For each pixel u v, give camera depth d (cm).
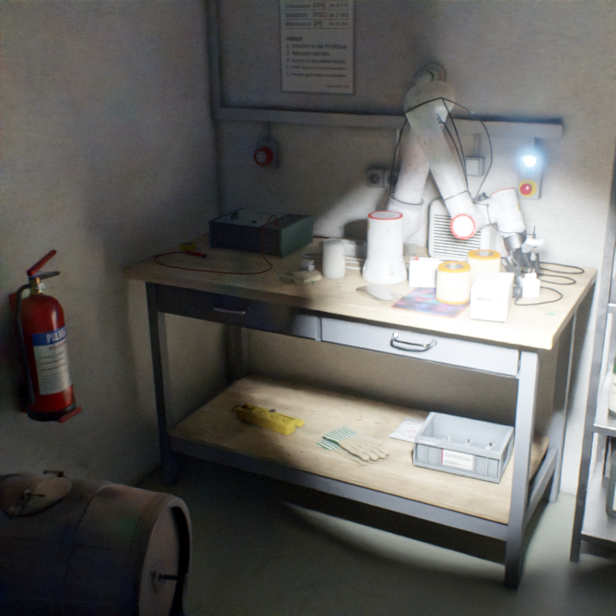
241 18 321.2
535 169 282.9
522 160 284.0
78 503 181.7
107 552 174.1
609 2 261.0
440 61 291.2
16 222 256.1
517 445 252.6
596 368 256.7
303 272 282.8
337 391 356.0
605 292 248.1
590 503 293.0
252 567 281.2
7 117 247.0
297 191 334.0
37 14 251.2
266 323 281.3
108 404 308.2
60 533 176.5
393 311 251.2
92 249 288.1
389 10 293.7
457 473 286.4
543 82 277.6
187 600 266.0
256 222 310.4
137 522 178.5
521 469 254.6
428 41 290.9
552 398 311.8
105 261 294.9
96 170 283.9
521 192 284.2
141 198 307.2
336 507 313.9
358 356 345.5
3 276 254.8
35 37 251.8
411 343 253.0
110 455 313.8
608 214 240.6
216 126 341.8
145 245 313.4
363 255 303.4
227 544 293.3
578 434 311.6
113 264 298.9
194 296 292.0
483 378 322.3
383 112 306.7
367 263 278.5
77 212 278.9
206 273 288.3
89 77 274.4
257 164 335.0
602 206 281.5
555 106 278.3
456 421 301.1
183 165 326.8
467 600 264.4
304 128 323.7
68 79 266.3
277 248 303.5
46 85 258.5
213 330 363.9
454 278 252.8
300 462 296.8
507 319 243.4
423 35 291.0
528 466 255.1
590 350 299.2
